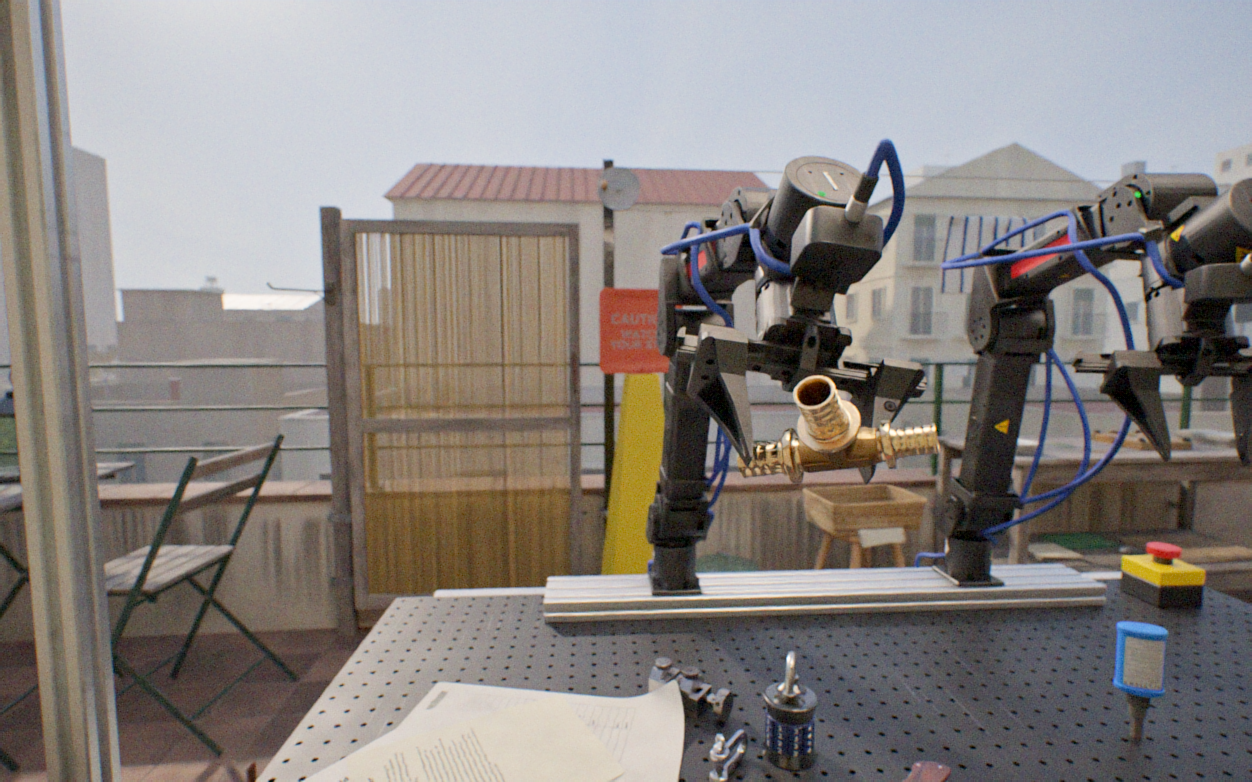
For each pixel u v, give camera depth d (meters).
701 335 0.407
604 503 2.509
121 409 2.443
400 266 2.307
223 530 2.432
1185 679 0.714
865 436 0.362
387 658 0.759
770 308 0.446
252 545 2.448
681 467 0.823
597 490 2.544
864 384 0.430
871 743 0.600
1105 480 2.193
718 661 0.753
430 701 0.668
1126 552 2.412
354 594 2.447
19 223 0.282
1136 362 0.528
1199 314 0.523
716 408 0.427
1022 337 0.809
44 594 0.295
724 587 0.902
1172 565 0.925
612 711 0.650
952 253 2.443
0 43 0.274
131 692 2.044
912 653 0.773
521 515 2.437
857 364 0.438
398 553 2.507
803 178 0.429
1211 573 2.268
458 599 0.933
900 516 2.265
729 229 0.493
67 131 0.293
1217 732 0.617
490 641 0.803
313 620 2.497
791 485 2.625
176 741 1.794
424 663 0.748
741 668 0.737
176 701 1.993
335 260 2.307
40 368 0.287
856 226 0.374
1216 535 2.870
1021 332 0.807
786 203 0.433
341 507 2.389
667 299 0.756
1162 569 0.909
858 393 0.439
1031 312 0.813
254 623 2.476
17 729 1.849
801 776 0.554
